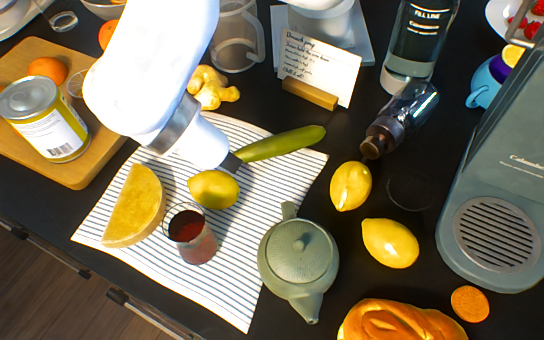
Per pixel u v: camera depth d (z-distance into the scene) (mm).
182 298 518
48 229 585
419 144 631
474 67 718
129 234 543
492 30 771
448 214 534
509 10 778
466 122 650
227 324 496
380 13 819
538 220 522
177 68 340
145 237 562
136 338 1357
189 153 418
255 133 661
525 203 536
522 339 468
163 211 577
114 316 1403
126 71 324
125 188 581
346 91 652
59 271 1507
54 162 622
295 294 461
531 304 489
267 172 617
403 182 594
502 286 478
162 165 636
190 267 539
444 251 510
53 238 576
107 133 653
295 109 687
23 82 569
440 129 645
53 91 555
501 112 472
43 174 632
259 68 749
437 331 437
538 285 501
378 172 607
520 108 433
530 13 782
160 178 623
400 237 485
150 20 322
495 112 509
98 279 1481
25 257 1547
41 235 580
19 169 649
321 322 491
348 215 570
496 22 749
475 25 782
